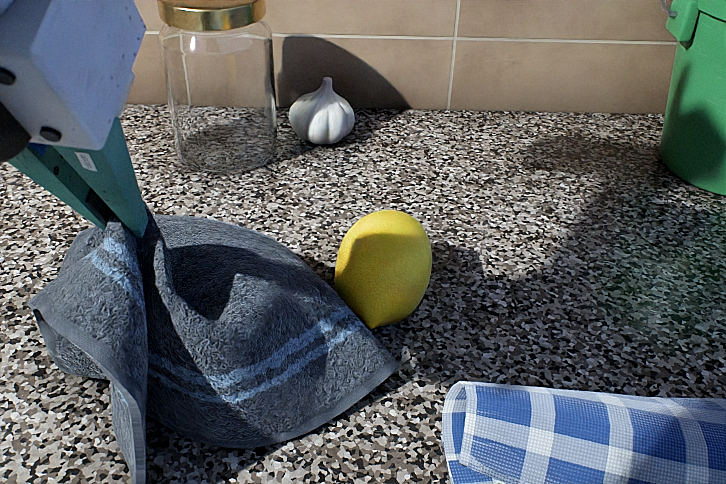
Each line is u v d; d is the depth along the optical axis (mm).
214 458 351
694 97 533
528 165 589
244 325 338
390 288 400
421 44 637
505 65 649
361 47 639
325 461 351
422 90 664
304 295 388
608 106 674
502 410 326
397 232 414
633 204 545
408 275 405
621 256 492
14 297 444
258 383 342
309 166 580
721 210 541
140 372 304
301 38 634
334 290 456
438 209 534
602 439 323
